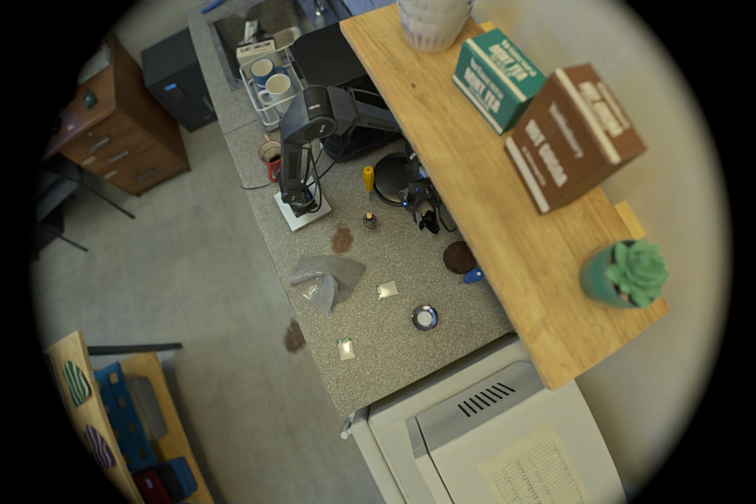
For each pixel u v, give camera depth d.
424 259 0.920
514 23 0.451
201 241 1.889
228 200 1.950
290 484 1.569
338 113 0.569
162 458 1.372
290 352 1.734
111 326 1.769
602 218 0.410
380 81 0.464
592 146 0.279
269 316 1.781
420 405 0.819
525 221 0.410
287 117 0.596
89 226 1.926
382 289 0.895
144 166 1.739
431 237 0.936
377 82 0.467
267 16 1.250
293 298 0.898
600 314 0.380
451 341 0.866
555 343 0.373
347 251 0.928
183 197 1.961
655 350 0.464
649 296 0.315
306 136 0.587
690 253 0.344
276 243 0.936
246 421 1.647
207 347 1.741
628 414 0.595
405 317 0.882
